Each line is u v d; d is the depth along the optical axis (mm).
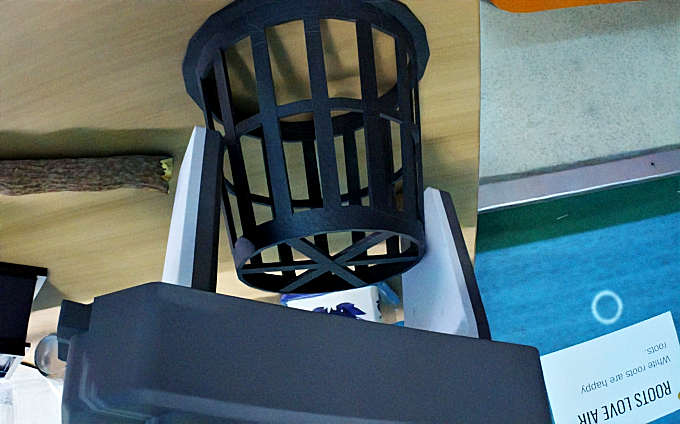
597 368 546
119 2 162
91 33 171
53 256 329
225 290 421
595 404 534
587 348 555
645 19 686
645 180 596
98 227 301
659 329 544
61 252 325
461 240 177
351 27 189
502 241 612
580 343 560
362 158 271
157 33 178
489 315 589
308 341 119
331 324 124
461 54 207
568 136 652
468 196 322
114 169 235
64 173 229
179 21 175
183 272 130
